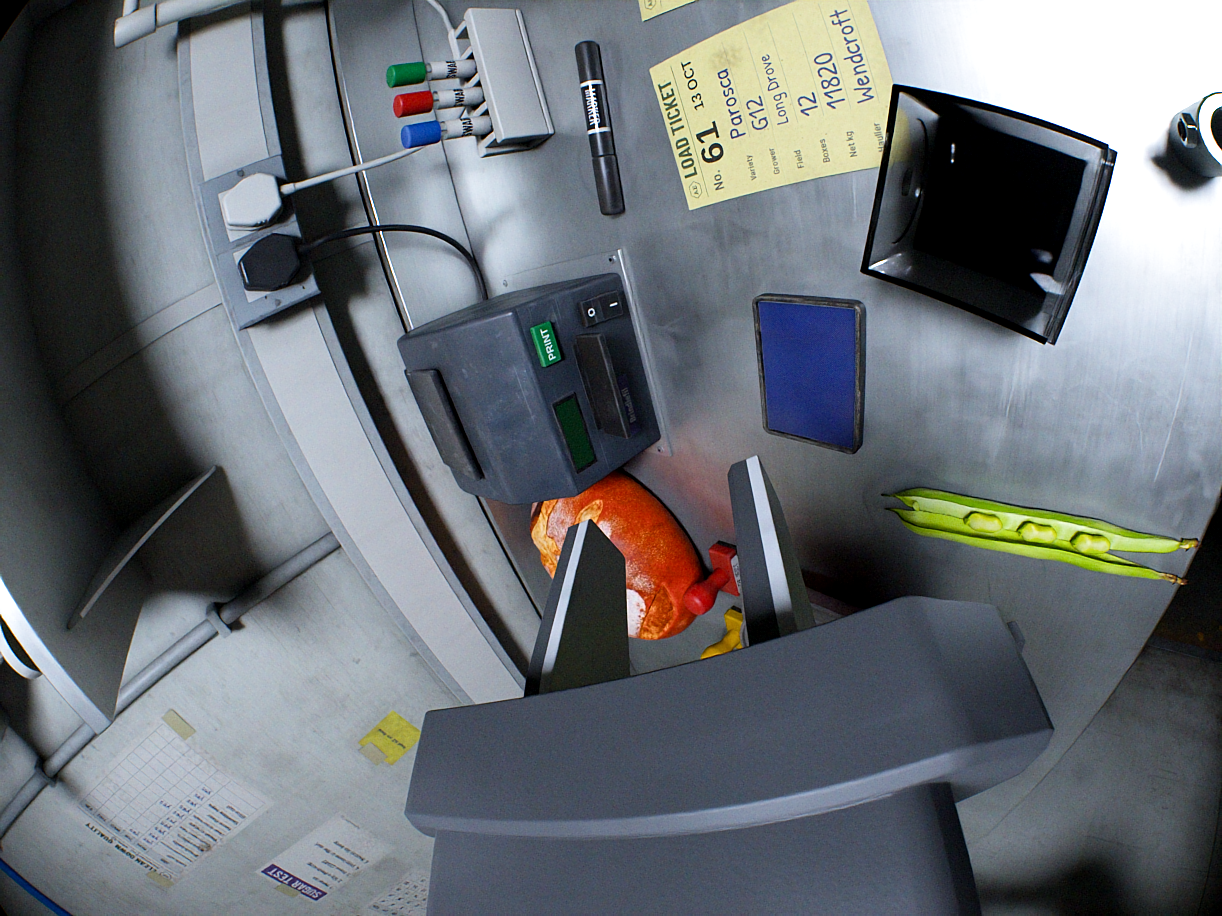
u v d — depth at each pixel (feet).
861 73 0.564
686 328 1.131
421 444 1.705
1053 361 0.627
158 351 0.873
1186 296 0.414
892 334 0.807
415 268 1.434
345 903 1.482
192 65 0.542
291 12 0.753
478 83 0.889
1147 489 0.586
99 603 0.560
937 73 0.495
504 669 2.056
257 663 1.264
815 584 1.309
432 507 1.788
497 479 1.201
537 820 0.179
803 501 1.178
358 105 1.070
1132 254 0.452
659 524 1.475
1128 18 0.239
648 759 0.184
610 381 1.099
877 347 0.841
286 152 1.013
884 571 1.112
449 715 0.248
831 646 0.188
